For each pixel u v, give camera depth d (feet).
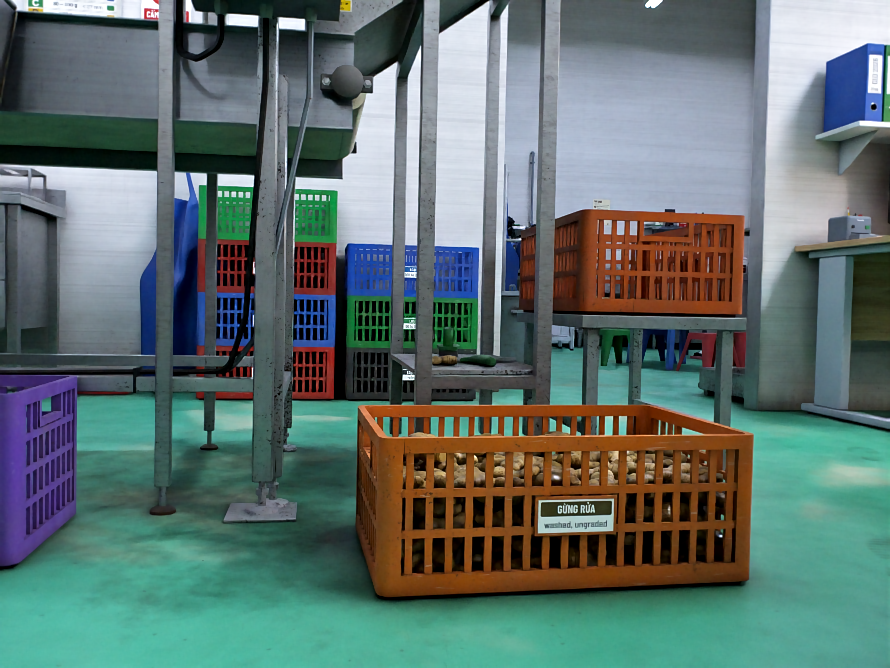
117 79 5.565
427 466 3.982
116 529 5.118
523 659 3.350
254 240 5.465
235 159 7.757
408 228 13.634
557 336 28.245
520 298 8.028
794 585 4.331
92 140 7.098
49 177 12.775
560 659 3.357
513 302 15.746
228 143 7.105
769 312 11.998
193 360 7.794
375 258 13.571
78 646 3.385
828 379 11.384
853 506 6.144
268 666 3.236
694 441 4.223
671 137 32.115
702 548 4.356
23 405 4.375
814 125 11.996
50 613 3.733
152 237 13.035
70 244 12.856
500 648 3.453
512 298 15.719
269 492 5.736
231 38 5.666
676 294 6.314
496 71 7.980
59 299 12.695
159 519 5.373
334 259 12.107
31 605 3.825
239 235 11.874
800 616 3.890
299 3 5.149
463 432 9.360
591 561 4.244
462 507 4.225
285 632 3.573
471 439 4.007
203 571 4.357
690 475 4.254
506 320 15.801
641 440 4.169
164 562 4.493
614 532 4.158
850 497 6.445
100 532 5.045
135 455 7.564
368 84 5.680
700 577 4.257
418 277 5.933
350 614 3.797
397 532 3.957
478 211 13.798
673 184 32.198
